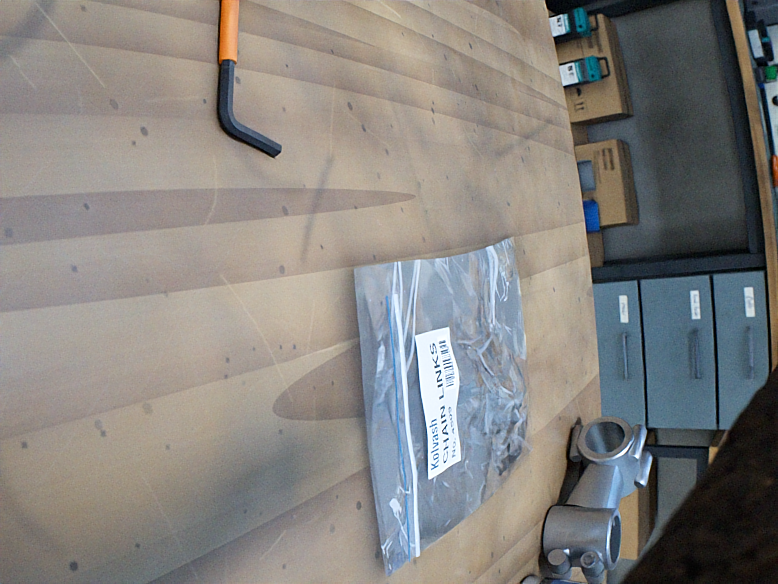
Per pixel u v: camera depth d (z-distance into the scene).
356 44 0.264
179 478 0.205
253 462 0.224
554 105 0.410
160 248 0.201
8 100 0.172
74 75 0.183
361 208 0.262
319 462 0.244
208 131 0.213
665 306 1.840
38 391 0.177
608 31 2.033
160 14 0.202
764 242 1.579
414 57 0.293
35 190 0.177
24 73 0.174
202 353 0.210
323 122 0.248
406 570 0.282
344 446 0.253
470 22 0.334
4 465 0.172
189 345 0.207
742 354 1.672
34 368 0.177
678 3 1.951
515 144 0.361
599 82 2.083
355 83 0.262
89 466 0.186
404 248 0.280
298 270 0.238
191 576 0.208
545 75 0.403
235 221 0.219
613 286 1.964
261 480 0.226
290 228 0.235
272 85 0.232
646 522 2.221
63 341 0.182
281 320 0.232
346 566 0.255
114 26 0.191
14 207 0.173
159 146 0.201
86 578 0.186
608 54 2.028
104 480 0.189
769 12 1.514
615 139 2.095
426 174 0.294
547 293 0.383
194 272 0.209
